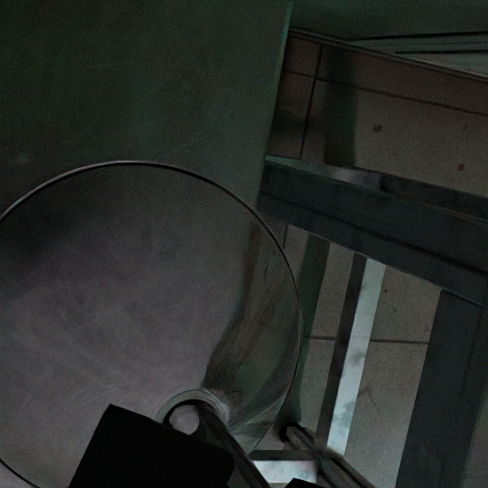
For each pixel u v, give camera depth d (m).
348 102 1.208
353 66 1.198
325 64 1.178
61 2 0.195
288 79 1.160
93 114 0.204
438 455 0.417
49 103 0.199
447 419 0.414
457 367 0.411
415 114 1.261
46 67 0.197
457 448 0.402
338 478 1.119
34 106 0.198
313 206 0.577
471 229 0.410
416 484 0.431
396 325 1.339
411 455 0.437
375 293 1.137
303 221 0.574
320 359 1.292
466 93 1.292
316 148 1.203
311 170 1.051
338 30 0.949
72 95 0.201
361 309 1.134
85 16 0.198
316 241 1.240
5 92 0.195
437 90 1.268
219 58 0.215
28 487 0.220
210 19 0.211
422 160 1.286
